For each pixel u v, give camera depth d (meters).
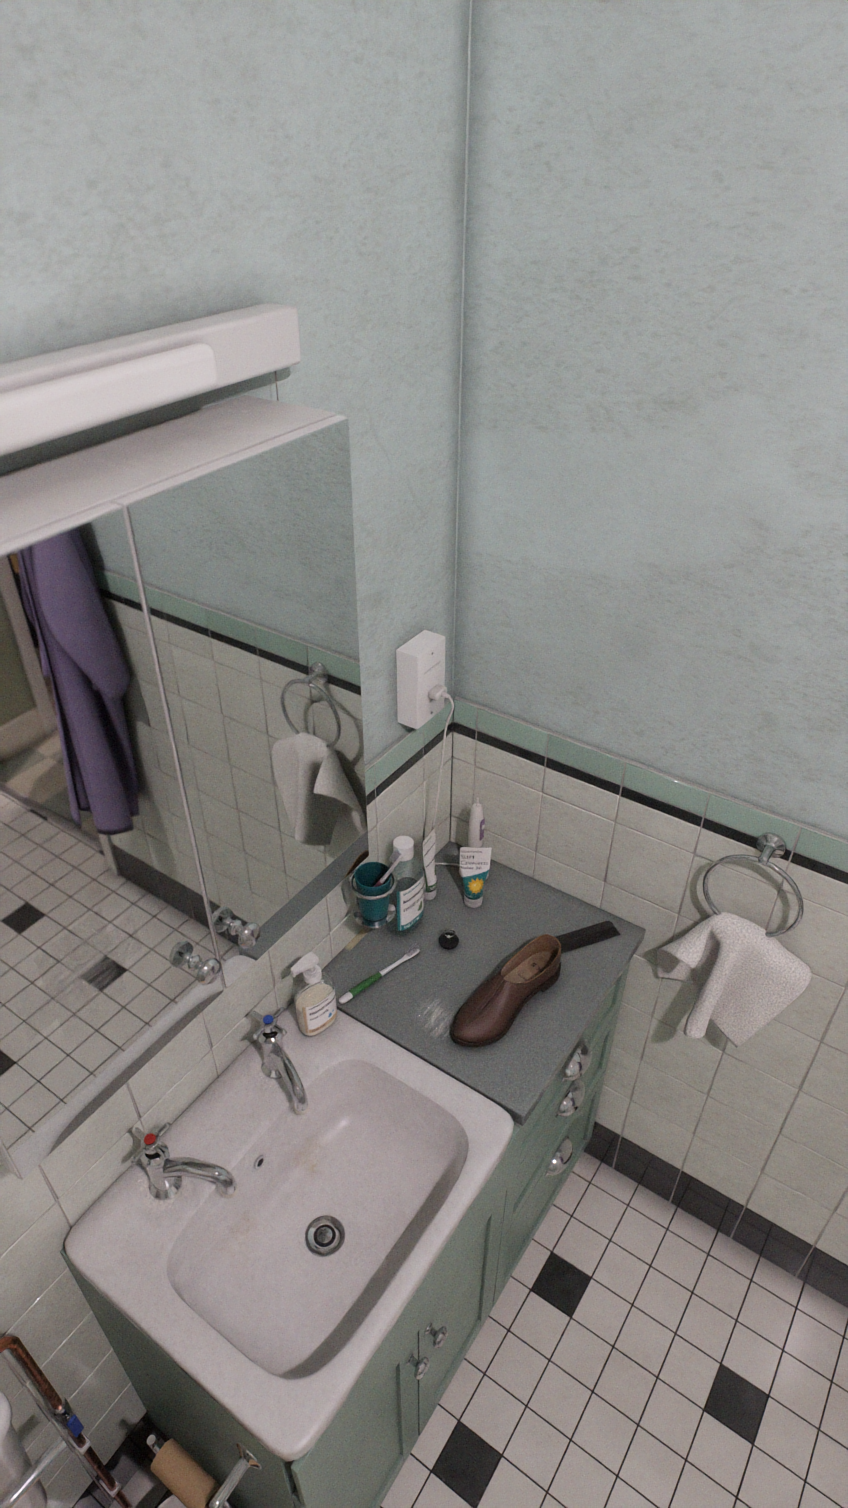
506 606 1.538
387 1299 1.193
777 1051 1.690
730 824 1.488
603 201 1.122
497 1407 1.818
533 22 1.066
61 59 0.723
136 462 0.828
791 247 1.032
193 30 0.809
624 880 1.695
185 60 0.812
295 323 0.974
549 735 1.619
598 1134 2.181
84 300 0.813
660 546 1.317
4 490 0.771
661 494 1.275
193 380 0.852
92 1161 1.267
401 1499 1.699
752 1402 1.823
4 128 0.706
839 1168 1.753
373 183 1.065
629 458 1.275
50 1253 1.259
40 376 0.752
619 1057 1.978
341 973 1.640
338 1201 1.446
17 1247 1.194
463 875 1.735
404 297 1.188
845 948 1.480
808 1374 1.864
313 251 1.024
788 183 1.003
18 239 0.745
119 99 0.774
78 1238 1.258
